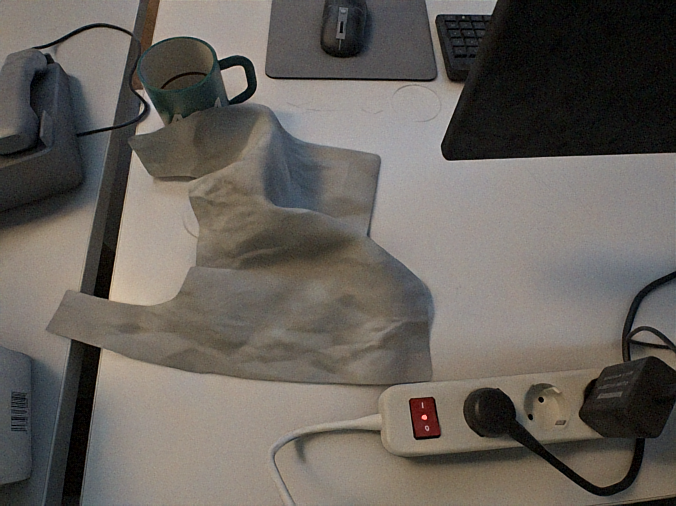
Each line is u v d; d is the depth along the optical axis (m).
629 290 0.408
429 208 0.443
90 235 0.423
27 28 0.552
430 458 0.342
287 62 0.524
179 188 0.447
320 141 0.477
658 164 0.474
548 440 0.313
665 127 0.266
